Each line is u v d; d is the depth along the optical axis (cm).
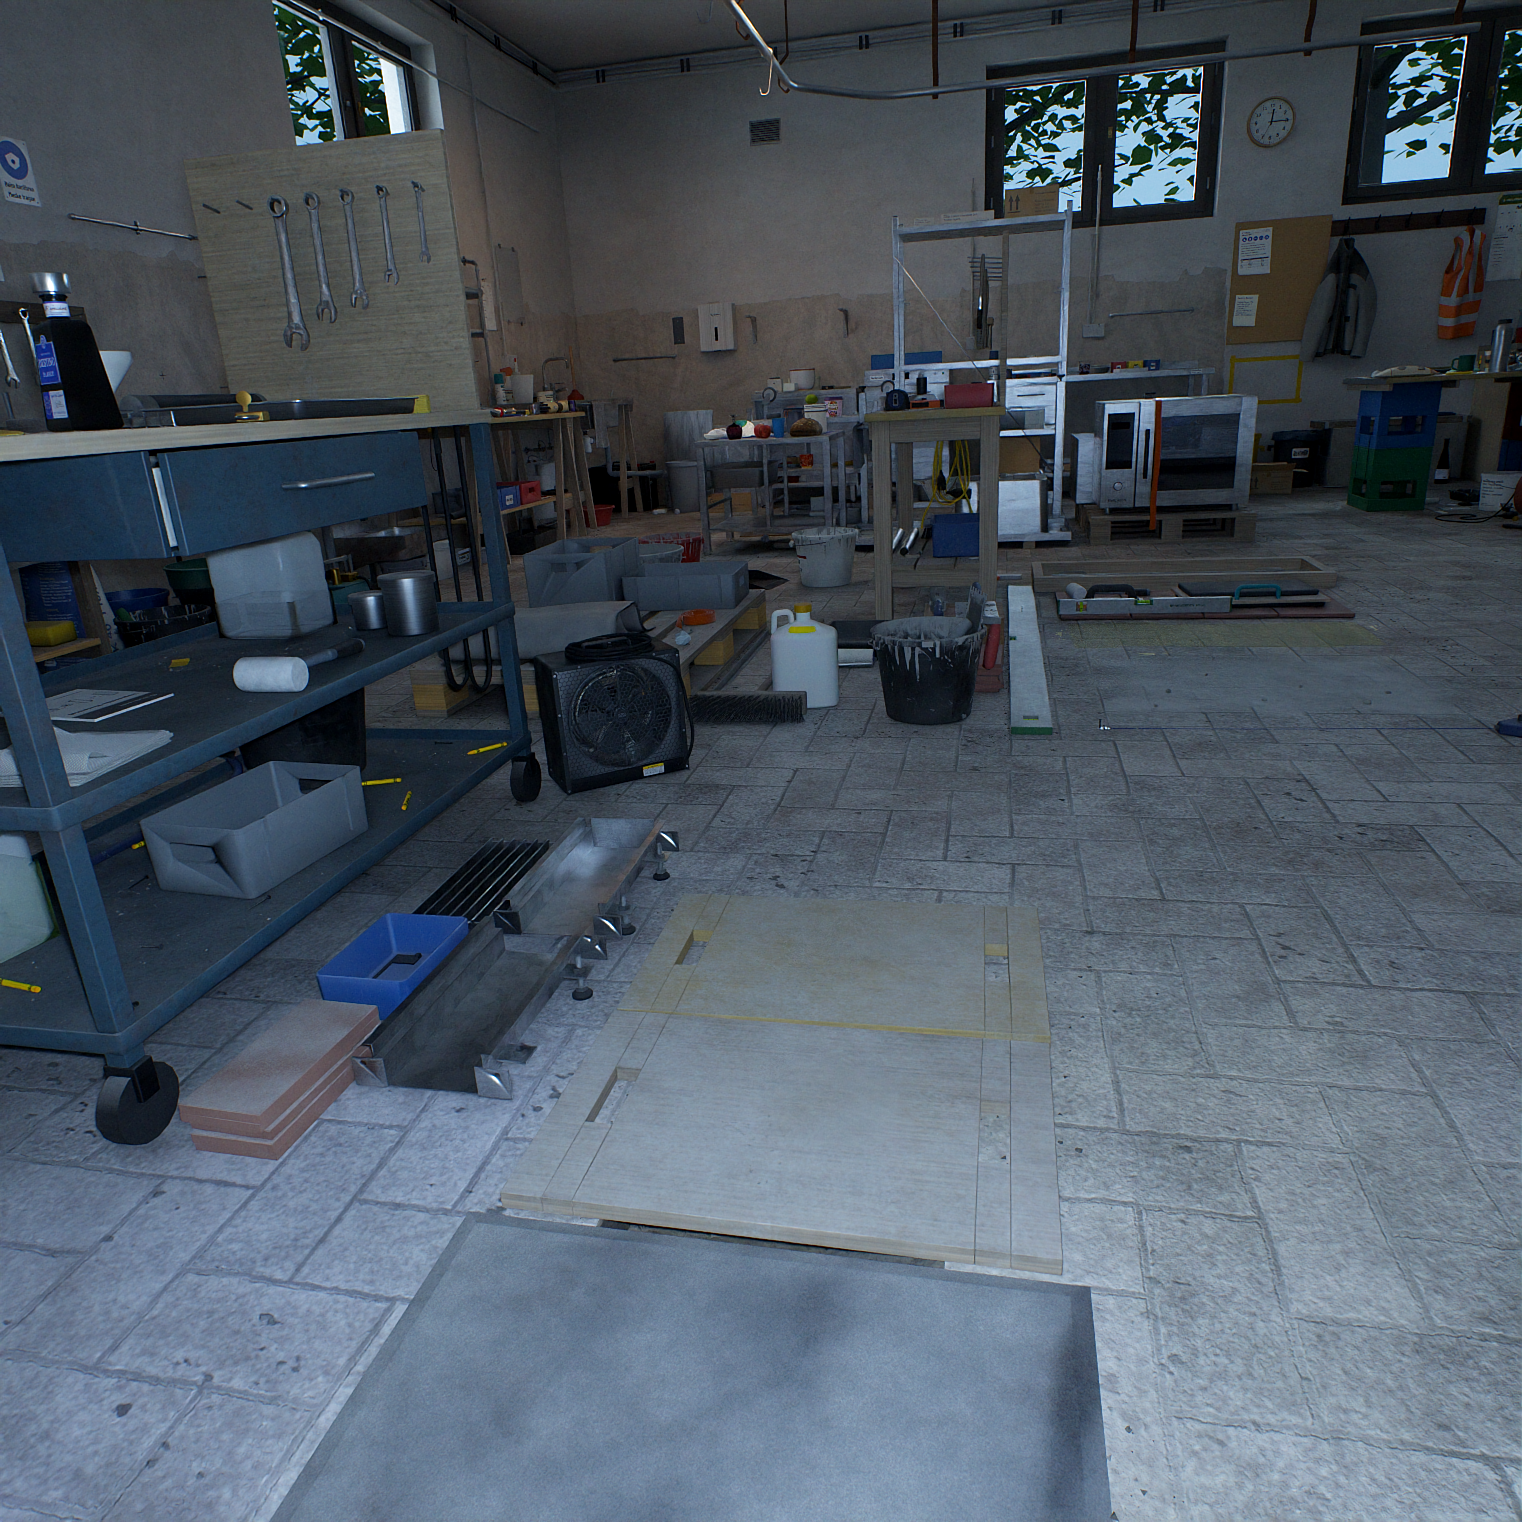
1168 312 764.3
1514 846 190.0
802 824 217.7
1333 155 719.6
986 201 785.6
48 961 150.3
